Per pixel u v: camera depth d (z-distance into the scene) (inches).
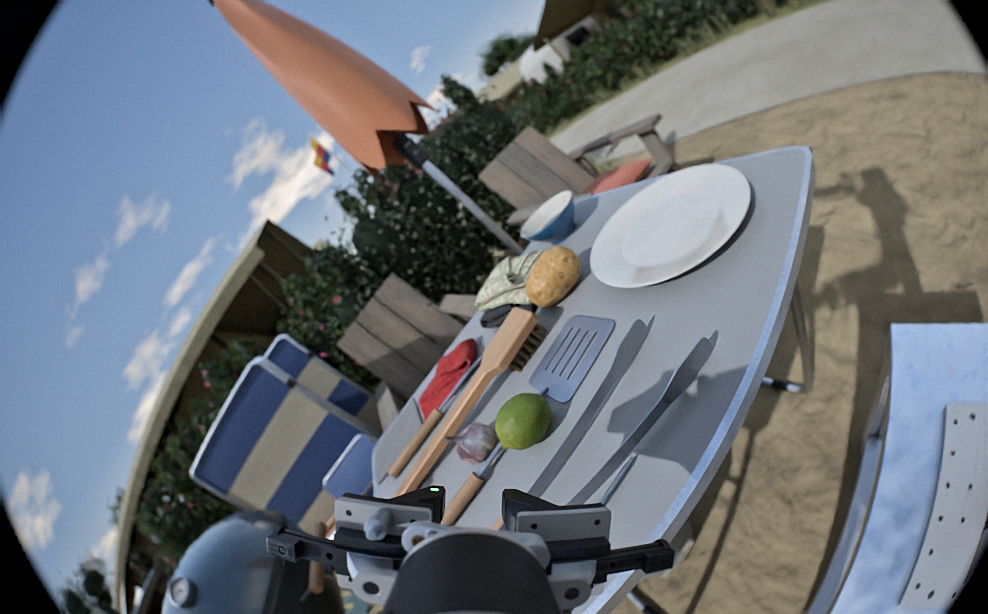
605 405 11.43
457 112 89.12
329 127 31.61
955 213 12.28
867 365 18.58
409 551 3.58
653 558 3.87
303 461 46.18
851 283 23.77
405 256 87.16
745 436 25.67
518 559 3.02
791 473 19.73
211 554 12.61
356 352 57.50
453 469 15.58
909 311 16.32
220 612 9.07
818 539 14.07
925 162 17.09
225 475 39.68
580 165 70.51
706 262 11.91
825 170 33.38
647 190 18.06
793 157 10.68
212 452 38.62
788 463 20.53
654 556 3.88
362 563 3.48
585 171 68.60
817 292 27.26
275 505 43.95
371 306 59.69
